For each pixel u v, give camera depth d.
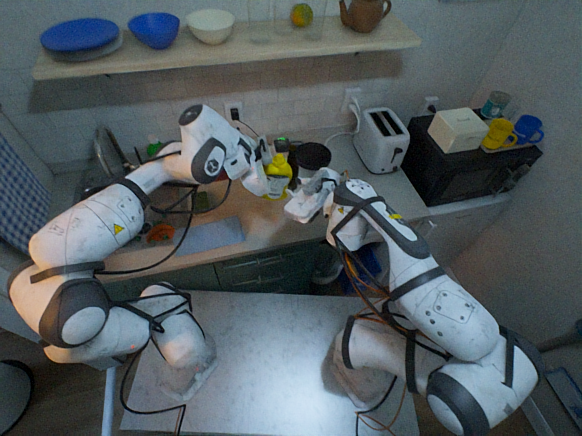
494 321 0.501
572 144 1.217
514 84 1.404
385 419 1.010
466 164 1.215
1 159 0.947
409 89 1.503
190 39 0.988
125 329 0.663
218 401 1.022
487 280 1.766
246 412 1.007
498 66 1.465
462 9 1.250
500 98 1.335
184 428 0.975
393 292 0.588
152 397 1.022
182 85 1.204
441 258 1.869
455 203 1.437
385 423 1.003
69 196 1.294
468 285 1.924
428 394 0.529
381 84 1.432
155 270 1.114
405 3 1.175
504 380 0.493
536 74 1.303
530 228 1.453
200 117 0.683
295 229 1.237
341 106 1.474
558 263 1.354
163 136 1.361
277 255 1.313
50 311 0.492
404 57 1.357
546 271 1.414
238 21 1.081
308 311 1.217
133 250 1.148
